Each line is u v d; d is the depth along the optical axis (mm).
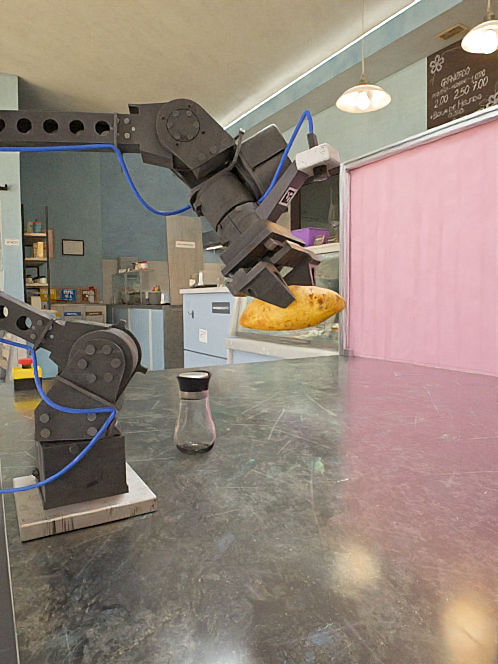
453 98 3760
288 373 1433
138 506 488
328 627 317
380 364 1612
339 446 718
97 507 471
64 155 6949
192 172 553
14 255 4972
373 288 1775
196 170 516
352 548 421
